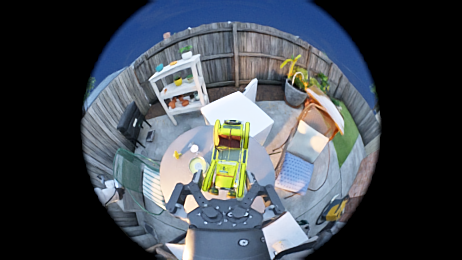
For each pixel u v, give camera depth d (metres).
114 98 0.525
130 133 0.875
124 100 0.883
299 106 1.624
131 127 0.913
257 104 1.701
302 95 1.283
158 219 0.476
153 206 0.623
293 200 0.729
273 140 1.284
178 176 0.421
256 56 1.509
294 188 0.478
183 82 1.104
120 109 0.783
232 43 1.259
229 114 0.745
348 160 0.620
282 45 1.181
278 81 1.980
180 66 0.763
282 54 1.384
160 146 1.294
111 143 0.471
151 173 0.572
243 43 1.262
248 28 0.925
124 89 0.800
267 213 0.068
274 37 1.050
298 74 1.468
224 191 0.383
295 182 0.494
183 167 0.454
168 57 1.201
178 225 0.527
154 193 0.446
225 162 0.165
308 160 0.617
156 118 1.686
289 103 1.666
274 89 2.004
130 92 1.053
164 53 1.077
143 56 0.787
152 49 0.831
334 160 0.843
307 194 0.708
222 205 0.082
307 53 1.131
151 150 1.243
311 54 1.043
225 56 1.466
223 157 0.176
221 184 0.135
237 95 0.875
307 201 0.631
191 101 1.336
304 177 0.490
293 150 0.673
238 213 0.064
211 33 1.011
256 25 0.856
